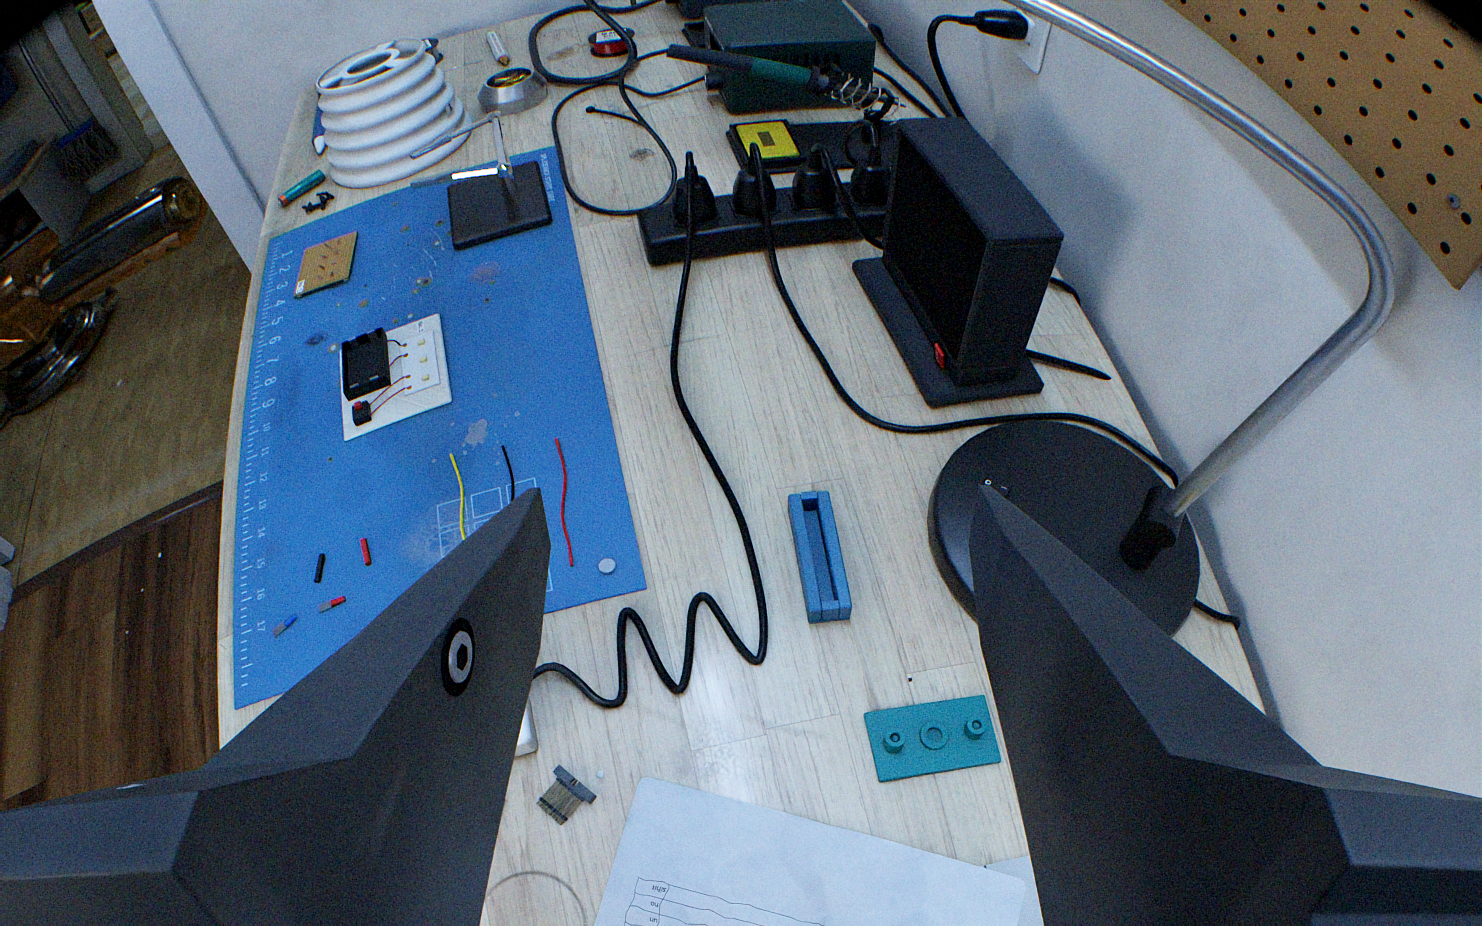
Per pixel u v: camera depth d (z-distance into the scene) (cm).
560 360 55.0
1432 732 37.5
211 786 5.7
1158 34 29.6
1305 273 32.7
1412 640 37.1
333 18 53.9
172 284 160.0
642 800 51.1
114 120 141.8
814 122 58.7
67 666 146.0
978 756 50.7
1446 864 5.0
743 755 51.4
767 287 55.7
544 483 53.7
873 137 47.4
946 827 50.7
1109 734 8.5
